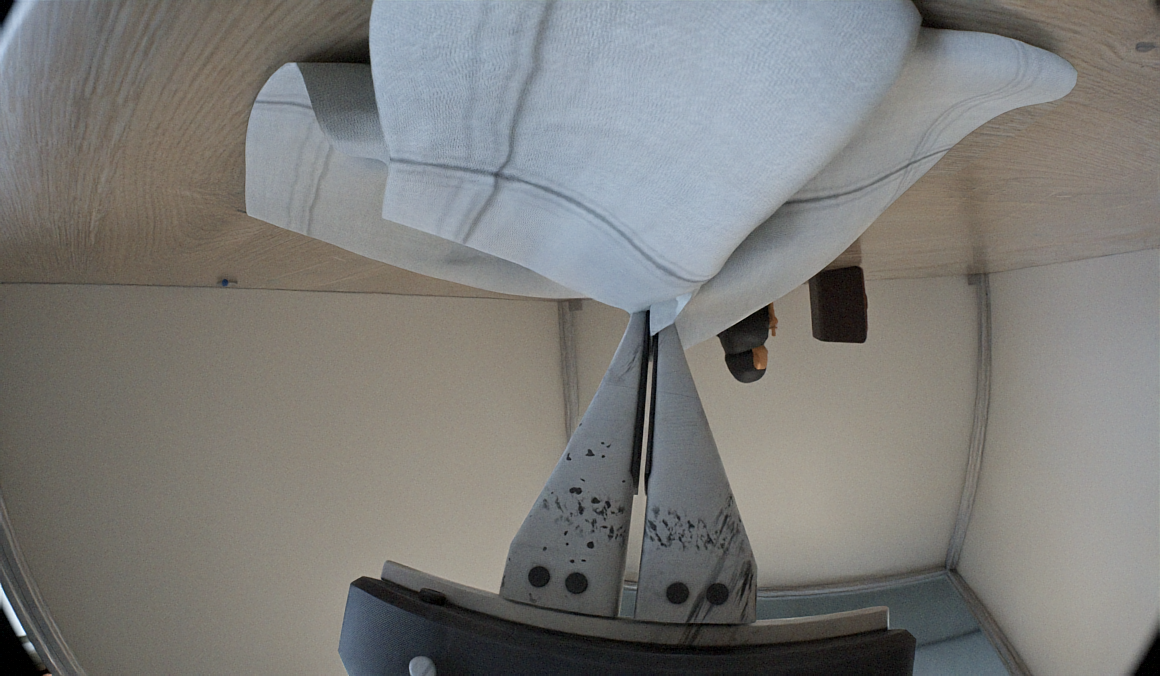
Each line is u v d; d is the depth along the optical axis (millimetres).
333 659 276
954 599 1010
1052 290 398
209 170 71
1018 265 437
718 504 72
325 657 268
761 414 877
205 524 201
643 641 59
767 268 107
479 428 653
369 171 96
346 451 385
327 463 356
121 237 86
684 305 108
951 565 634
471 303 660
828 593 768
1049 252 267
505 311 769
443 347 581
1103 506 187
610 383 100
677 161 56
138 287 173
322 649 269
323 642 275
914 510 718
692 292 105
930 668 867
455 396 599
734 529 67
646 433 976
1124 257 193
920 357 732
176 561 160
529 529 73
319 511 331
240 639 186
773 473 864
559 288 160
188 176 69
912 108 59
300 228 107
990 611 404
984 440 627
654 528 70
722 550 64
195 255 144
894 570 723
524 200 83
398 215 87
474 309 668
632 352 108
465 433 613
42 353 81
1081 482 262
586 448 87
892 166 83
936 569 661
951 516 670
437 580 72
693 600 58
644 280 95
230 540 221
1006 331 567
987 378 633
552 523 73
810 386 836
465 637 53
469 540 580
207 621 163
